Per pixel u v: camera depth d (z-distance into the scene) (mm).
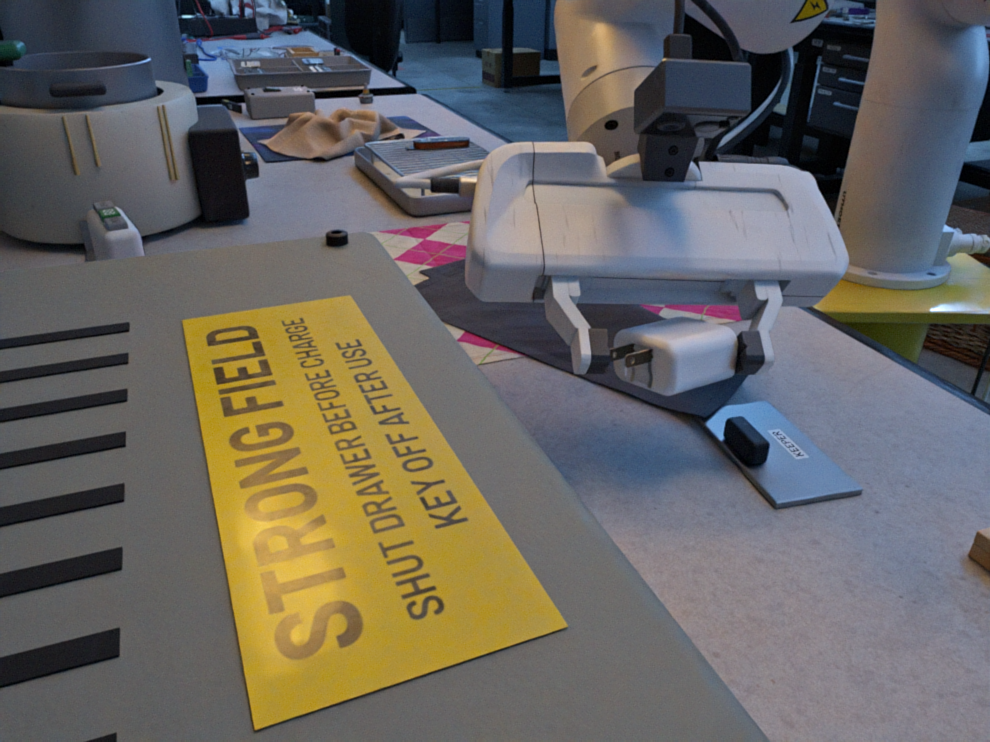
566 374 506
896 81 657
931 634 318
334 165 968
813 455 422
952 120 654
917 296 698
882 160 685
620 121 423
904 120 663
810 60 3174
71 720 76
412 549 98
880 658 307
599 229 396
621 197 411
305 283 174
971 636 318
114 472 111
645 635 86
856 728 280
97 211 573
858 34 2824
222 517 103
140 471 112
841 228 739
